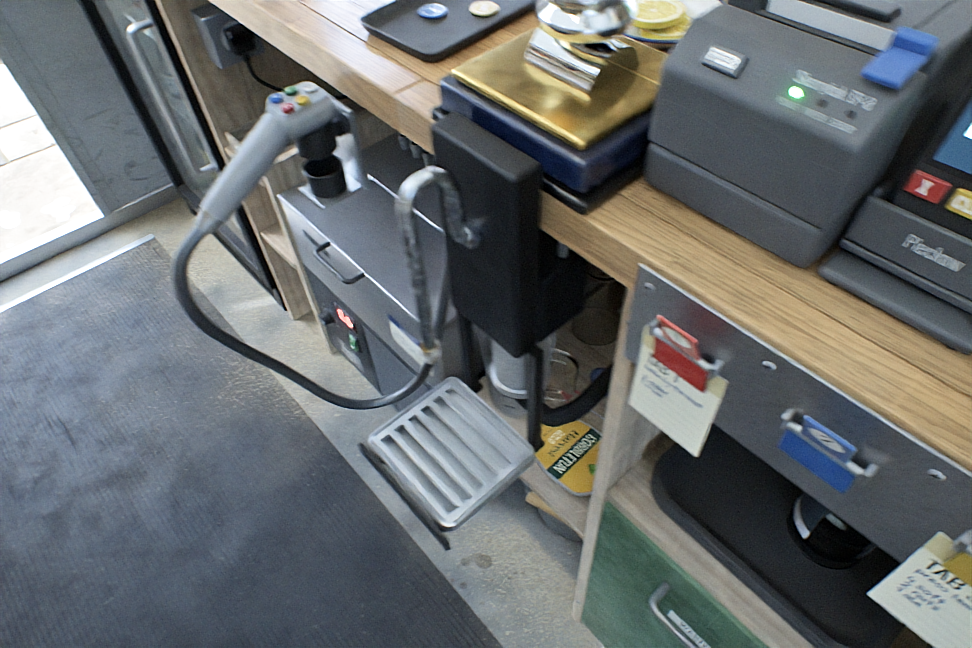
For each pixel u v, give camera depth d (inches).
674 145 17.91
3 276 69.40
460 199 20.08
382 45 26.02
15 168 112.60
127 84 61.24
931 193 15.32
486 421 30.94
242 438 55.96
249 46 43.48
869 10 15.20
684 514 27.81
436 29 26.42
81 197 106.95
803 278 17.14
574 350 44.13
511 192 18.87
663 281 17.69
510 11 27.10
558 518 42.73
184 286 27.37
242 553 49.53
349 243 43.22
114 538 50.87
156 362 61.65
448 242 23.76
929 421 14.34
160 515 51.87
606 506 30.78
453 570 48.09
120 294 67.46
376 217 44.77
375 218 44.71
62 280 69.05
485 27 25.49
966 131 14.64
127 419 57.73
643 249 18.10
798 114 14.95
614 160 18.95
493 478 28.42
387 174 47.85
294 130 25.82
